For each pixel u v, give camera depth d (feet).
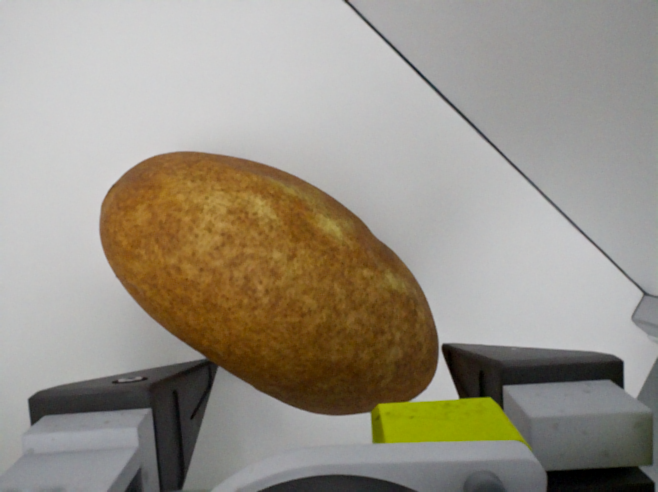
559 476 0.316
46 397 0.348
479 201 0.770
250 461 0.663
